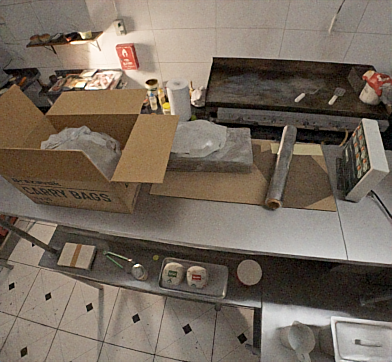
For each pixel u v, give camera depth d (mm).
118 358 1607
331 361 880
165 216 647
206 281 1081
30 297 1911
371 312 972
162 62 2384
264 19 1875
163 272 1122
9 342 1697
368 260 525
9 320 1800
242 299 1066
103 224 645
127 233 624
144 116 660
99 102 723
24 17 2148
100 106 710
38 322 1783
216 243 588
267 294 1069
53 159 453
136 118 686
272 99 1932
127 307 1828
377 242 549
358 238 561
